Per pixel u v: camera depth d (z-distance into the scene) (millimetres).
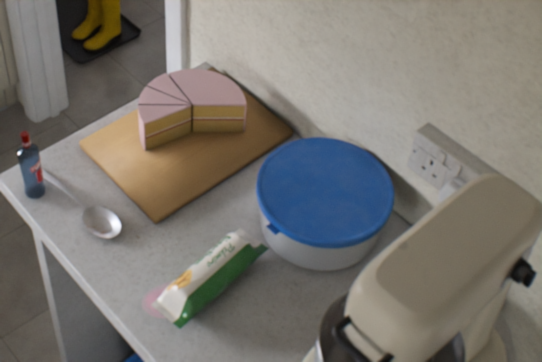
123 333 1334
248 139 1602
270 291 1362
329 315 1142
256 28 1601
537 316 1285
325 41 1447
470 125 1242
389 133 1409
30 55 2733
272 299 1350
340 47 1420
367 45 1361
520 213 1038
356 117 1465
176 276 1390
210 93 1593
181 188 1513
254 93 1706
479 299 991
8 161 2792
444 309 942
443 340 983
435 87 1271
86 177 1561
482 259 988
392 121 1389
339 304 1149
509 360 1243
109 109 2972
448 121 1278
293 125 1639
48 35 2722
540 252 1225
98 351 2112
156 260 1416
